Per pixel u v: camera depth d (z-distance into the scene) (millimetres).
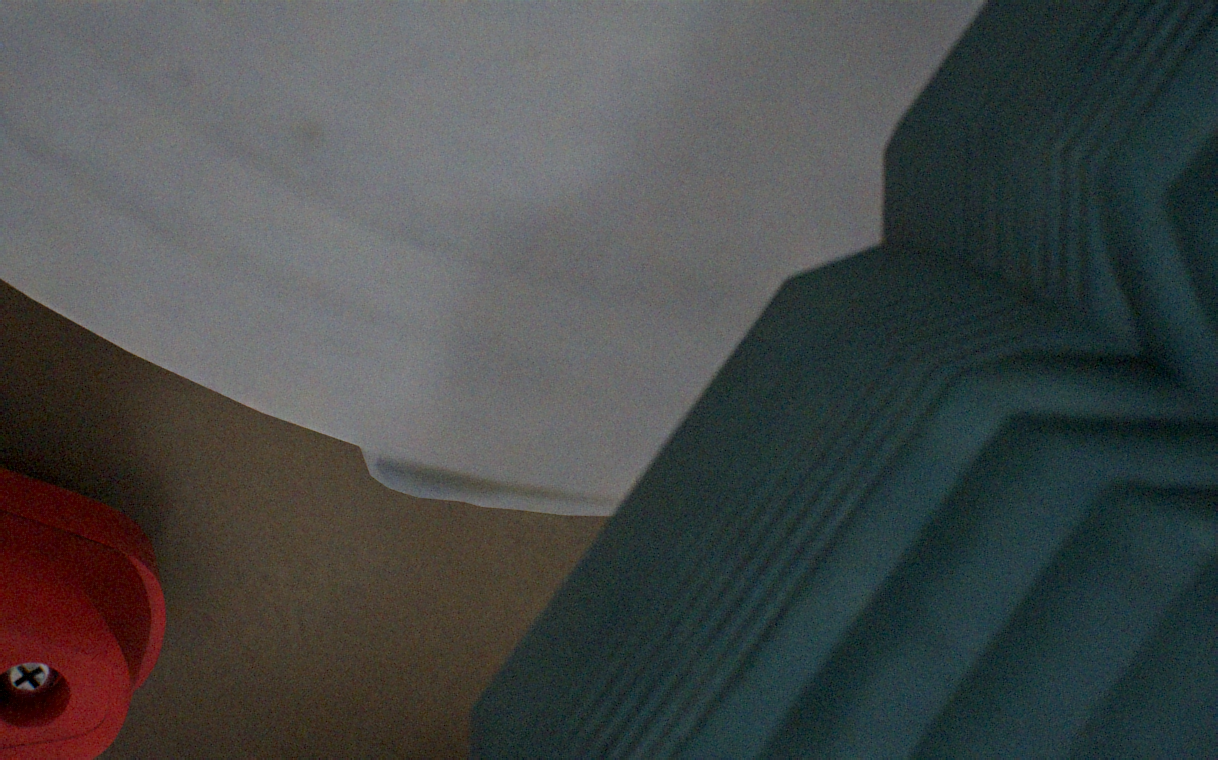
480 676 276
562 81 126
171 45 120
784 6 127
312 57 122
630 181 130
